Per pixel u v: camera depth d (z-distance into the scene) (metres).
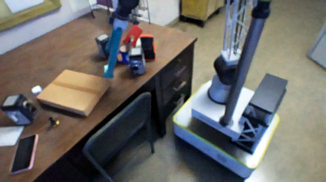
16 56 1.344
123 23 0.820
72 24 1.631
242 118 1.065
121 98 0.973
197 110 1.189
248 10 3.208
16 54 1.363
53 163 0.761
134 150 1.597
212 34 2.772
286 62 2.209
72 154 0.842
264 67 2.181
